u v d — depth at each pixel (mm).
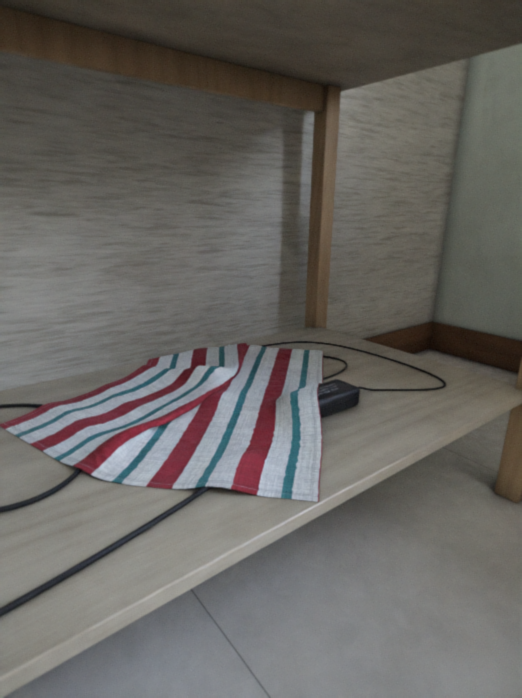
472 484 805
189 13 584
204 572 361
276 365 809
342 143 1089
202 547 379
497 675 480
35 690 461
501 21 606
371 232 1239
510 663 493
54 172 725
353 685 467
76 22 620
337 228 1153
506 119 1260
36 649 293
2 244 706
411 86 1187
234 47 705
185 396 653
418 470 845
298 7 563
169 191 850
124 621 323
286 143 988
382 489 786
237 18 597
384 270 1318
